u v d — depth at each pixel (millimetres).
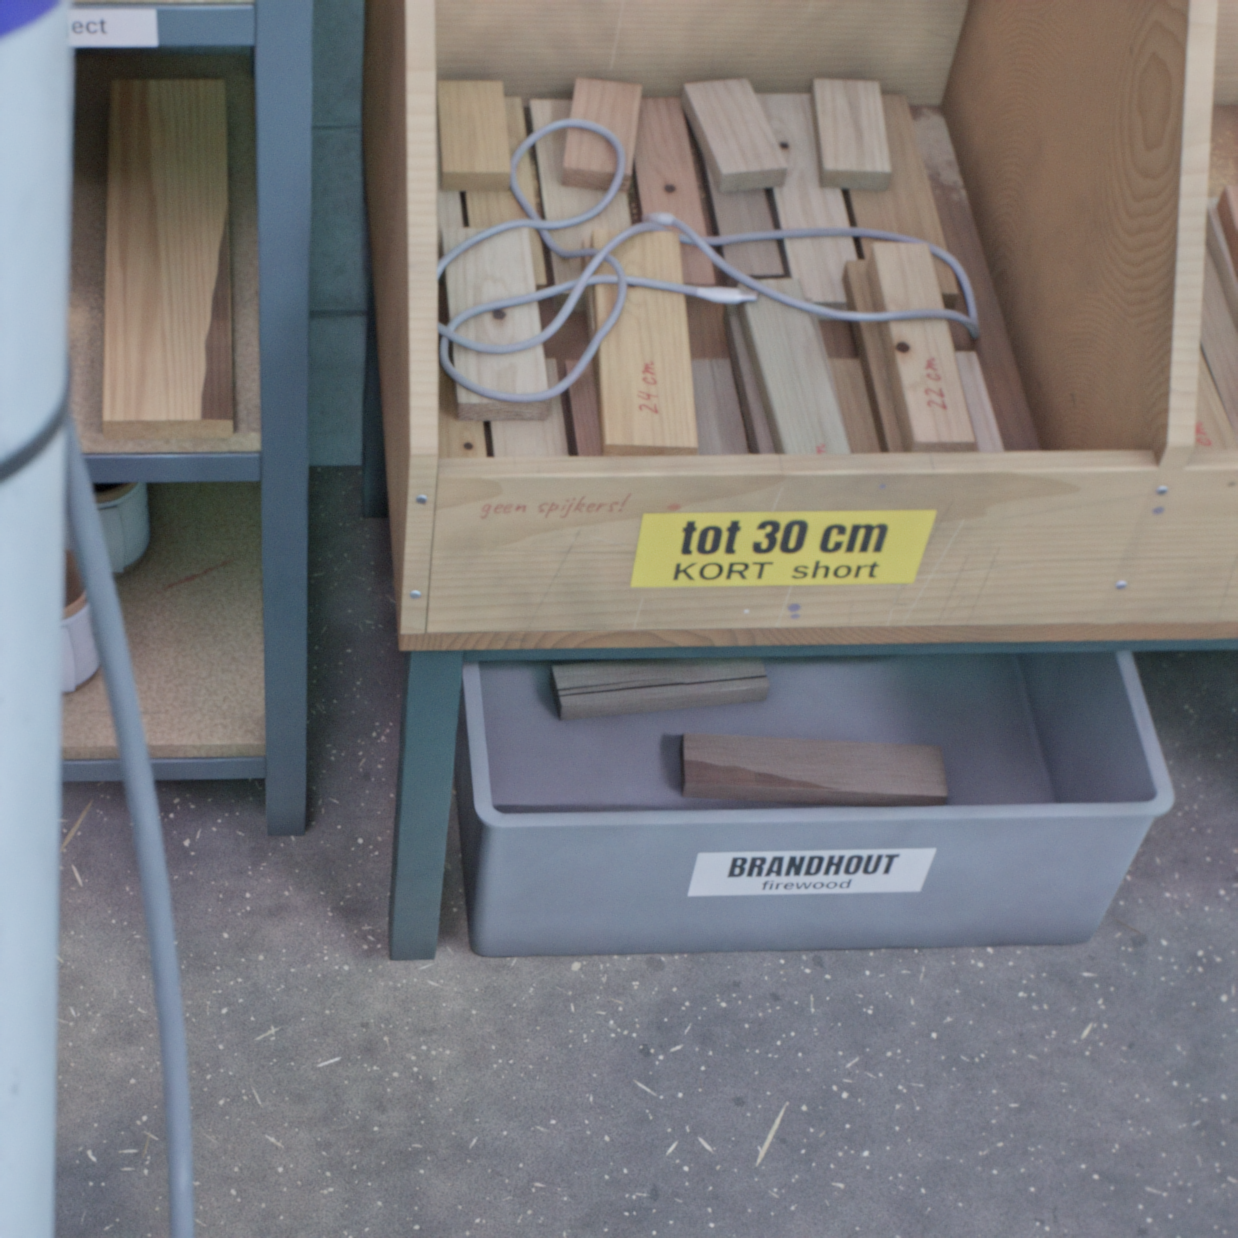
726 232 1840
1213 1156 1915
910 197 1871
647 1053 1954
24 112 365
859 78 1942
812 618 1623
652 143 1900
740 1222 1867
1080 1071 1957
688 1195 1879
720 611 1613
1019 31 1765
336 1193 1871
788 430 1660
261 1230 1850
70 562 1947
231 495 2121
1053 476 1518
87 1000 1966
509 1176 1884
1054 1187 1894
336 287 2137
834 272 1817
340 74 1949
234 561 2075
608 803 2091
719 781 2081
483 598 1591
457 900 2036
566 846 1869
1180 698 2192
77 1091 1916
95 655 1970
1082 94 1636
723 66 1926
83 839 2061
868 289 1779
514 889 1916
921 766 2097
